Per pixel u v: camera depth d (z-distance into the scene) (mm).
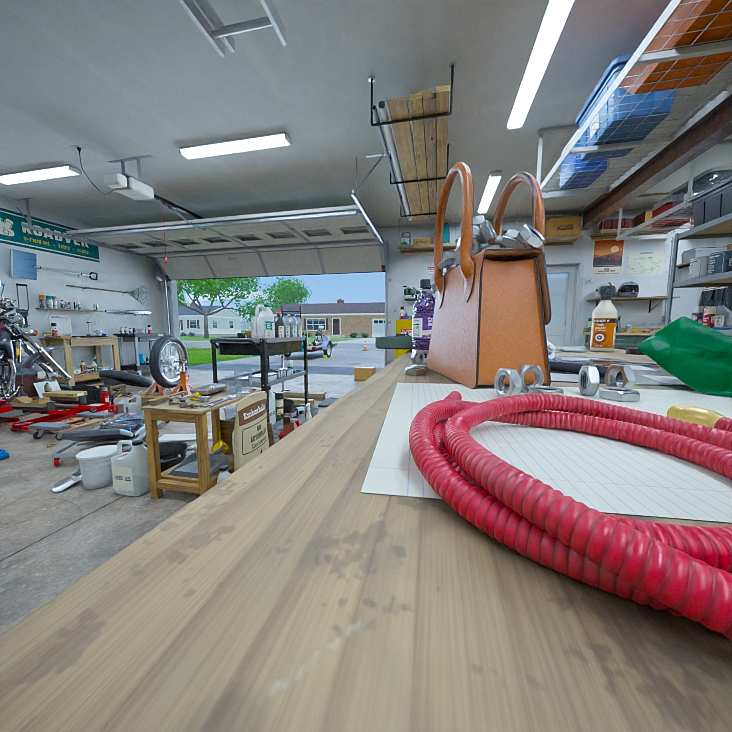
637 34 2024
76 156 3462
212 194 4429
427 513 124
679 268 4884
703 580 66
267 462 172
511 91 2509
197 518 121
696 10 1317
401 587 89
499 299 389
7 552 1307
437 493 127
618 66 1916
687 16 1313
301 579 91
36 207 4855
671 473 158
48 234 5011
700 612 65
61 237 5184
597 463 170
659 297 4697
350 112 2755
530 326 387
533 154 3408
